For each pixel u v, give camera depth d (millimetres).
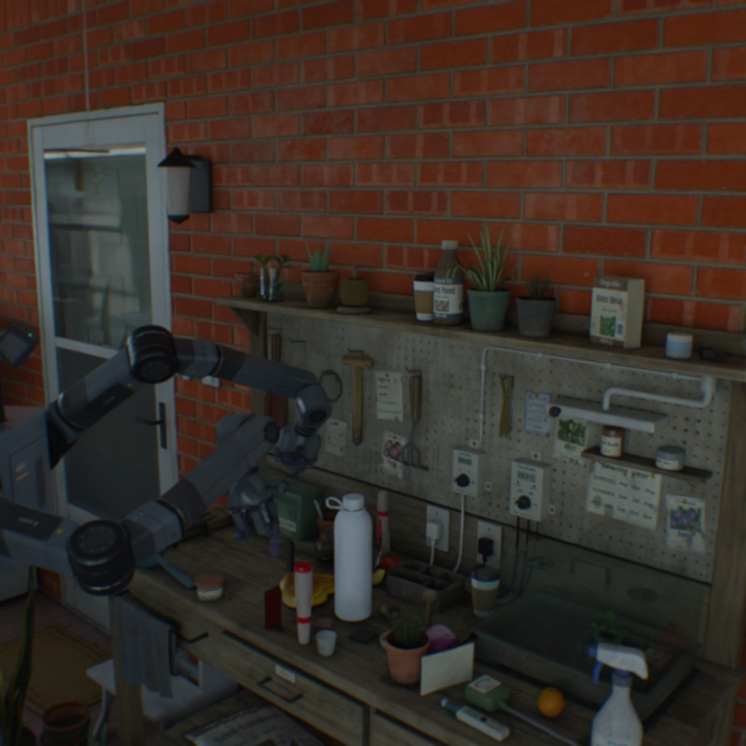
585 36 1779
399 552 2293
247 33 2449
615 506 1861
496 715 1564
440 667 1632
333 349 2359
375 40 2147
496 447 2049
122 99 2905
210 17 2544
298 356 2457
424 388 2167
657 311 1772
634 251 1785
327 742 2499
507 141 1944
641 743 1479
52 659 3334
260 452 1735
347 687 1677
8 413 1854
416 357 2169
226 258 2664
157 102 2786
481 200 2015
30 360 3636
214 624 2000
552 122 1862
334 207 2328
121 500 3323
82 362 3359
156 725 2941
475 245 2046
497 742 1484
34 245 3464
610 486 1862
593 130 1802
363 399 2313
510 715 1564
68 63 3104
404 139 2136
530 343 1801
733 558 1691
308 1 2275
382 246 2239
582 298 1882
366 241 2276
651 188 1742
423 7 2037
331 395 2392
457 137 2031
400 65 2109
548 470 1944
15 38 3331
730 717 1761
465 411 2093
